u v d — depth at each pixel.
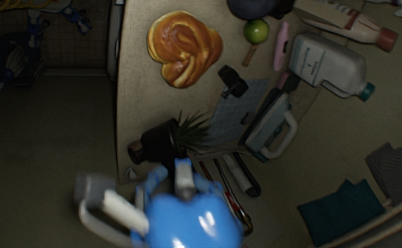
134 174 0.484
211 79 0.388
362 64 0.276
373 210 0.215
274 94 0.541
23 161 0.448
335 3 0.294
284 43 0.374
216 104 0.450
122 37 0.259
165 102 0.376
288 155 0.600
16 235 0.258
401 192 0.164
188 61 0.283
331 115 0.450
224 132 0.538
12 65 0.598
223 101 0.451
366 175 0.319
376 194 0.277
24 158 0.458
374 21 0.220
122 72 0.294
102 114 0.793
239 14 0.256
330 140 0.447
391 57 0.269
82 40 0.992
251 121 0.547
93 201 0.086
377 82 0.312
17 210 0.313
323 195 0.438
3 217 0.275
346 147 0.393
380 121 0.302
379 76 0.305
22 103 0.663
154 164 0.514
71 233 0.336
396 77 0.260
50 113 0.683
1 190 0.331
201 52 0.282
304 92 0.532
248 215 0.478
